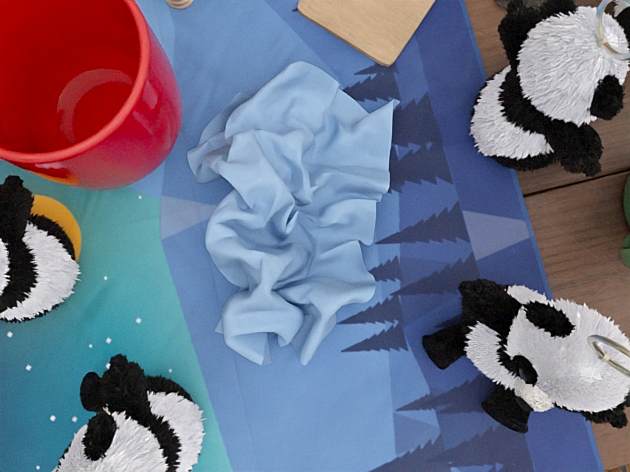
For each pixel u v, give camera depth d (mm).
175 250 346
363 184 330
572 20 253
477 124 337
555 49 254
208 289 343
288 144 311
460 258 345
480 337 302
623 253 299
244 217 294
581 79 252
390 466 330
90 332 340
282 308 304
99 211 350
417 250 346
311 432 333
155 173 352
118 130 251
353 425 333
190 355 338
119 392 271
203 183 352
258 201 306
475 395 335
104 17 307
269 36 363
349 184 333
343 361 338
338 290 306
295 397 335
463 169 352
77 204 350
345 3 361
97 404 317
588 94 255
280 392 335
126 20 298
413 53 361
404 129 355
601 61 247
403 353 338
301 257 328
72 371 338
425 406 334
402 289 343
